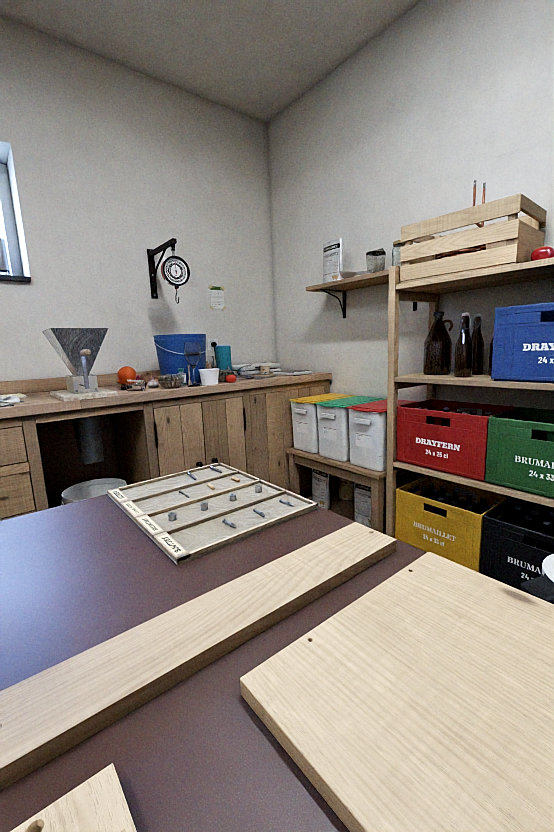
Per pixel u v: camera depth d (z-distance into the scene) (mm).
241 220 2698
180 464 1964
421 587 462
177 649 381
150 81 2222
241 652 397
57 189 2000
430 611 420
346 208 2296
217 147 2524
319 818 256
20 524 720
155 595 495
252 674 349
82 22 1838
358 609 428
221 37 1960
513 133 1583
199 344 2105
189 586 511
